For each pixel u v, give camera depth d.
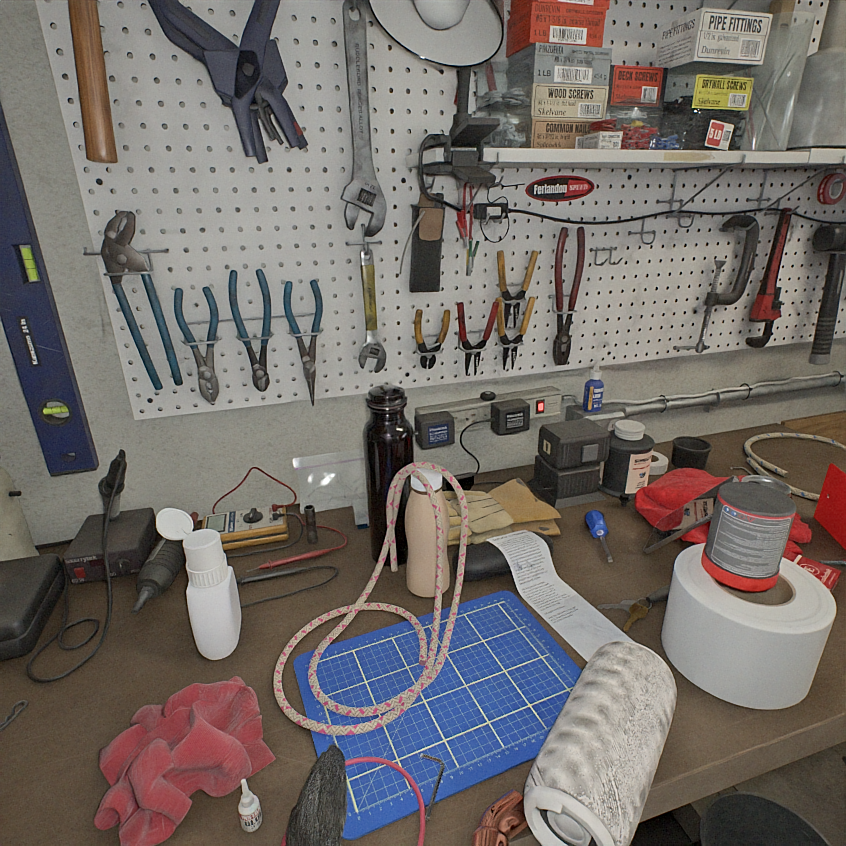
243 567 0.804
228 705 0.543
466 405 0.975
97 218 0.710
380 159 0.790
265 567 0.789
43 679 0.610
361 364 0.867
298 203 0.777
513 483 0.961
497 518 0.862
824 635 0.540
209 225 0.753
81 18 0.608
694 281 1.039
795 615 0.546
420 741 0.536
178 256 0.755
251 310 0.811
